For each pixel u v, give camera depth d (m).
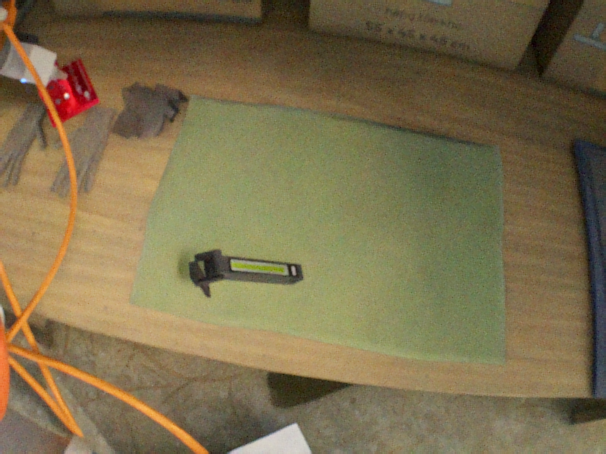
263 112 1.010
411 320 0.834
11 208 0.882
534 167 0.995
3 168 0.914
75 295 0.816
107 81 1.036
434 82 1.080
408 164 0.974
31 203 0.890
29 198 0.895
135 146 0.960
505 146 1.014
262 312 0.827
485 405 1.638
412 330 0.826
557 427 1.596
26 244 0.851
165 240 0.873
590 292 0.872
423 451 1.559
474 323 0.836
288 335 0.813
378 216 0.919
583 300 0.864
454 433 1.590
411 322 0.832
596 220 0.924
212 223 0.894
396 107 1.038
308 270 0.865
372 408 1.625
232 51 1.087
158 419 0.348
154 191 0.917
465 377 0.793
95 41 1.096
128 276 0.840
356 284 0.858
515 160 0.999
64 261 0.842
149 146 0.962
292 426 0.854
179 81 1.041
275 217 0.906
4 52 0.498
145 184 0.923
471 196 0.949
